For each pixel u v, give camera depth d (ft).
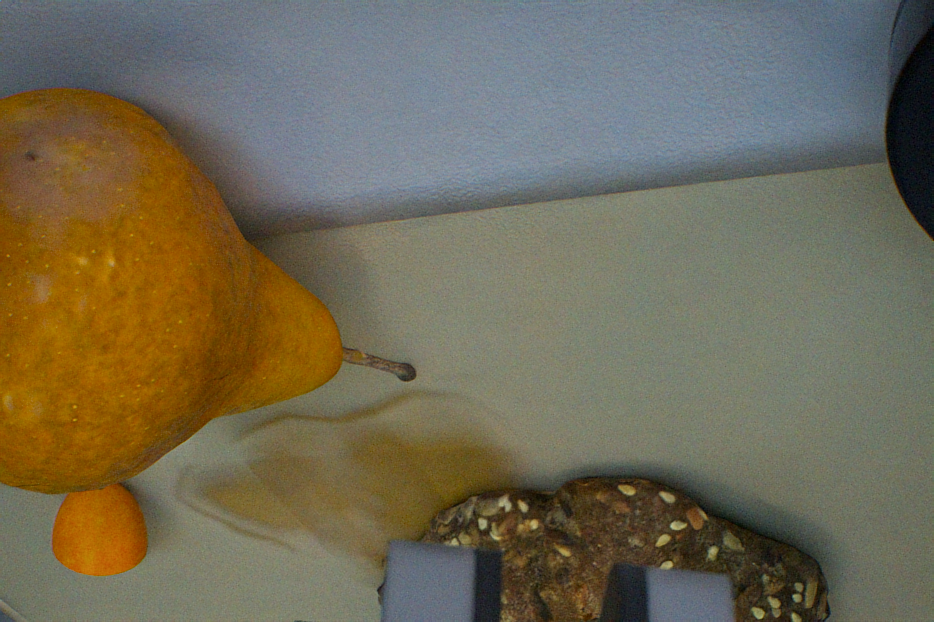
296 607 1.862
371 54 1.091
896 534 1.551
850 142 1.103
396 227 1.256
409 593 0.361
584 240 1.240
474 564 0.369
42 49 1.124
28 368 1.052
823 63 1.045
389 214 1.234
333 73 1.111
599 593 1.525
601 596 1.526
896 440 1.416
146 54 1.116
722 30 1.032
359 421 1.502
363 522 1.652
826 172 1.140
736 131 1.109
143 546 1.658
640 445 1.476
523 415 1.459
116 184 1.055
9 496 1.720
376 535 1.687
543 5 1.034
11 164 1.052
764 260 1.232
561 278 1.284
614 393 1.411
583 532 1.508
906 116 0.924
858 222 1.181
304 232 1.275
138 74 1.134
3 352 1.049
